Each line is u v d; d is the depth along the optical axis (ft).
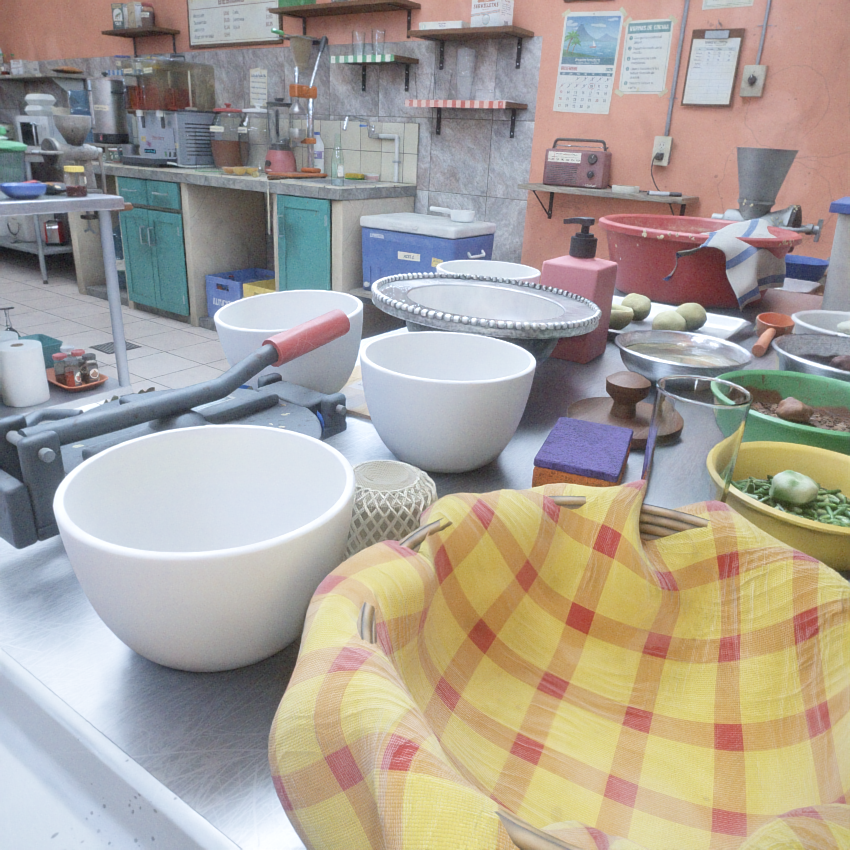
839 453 1.779
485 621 1.203
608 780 1.017
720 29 8.792
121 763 0.952
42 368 7.856
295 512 1.421
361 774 0.788
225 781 1.010
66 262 19.813
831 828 0.652
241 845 0.919
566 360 3.072
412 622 1.019
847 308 3.933
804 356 2.820
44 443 1.380
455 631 1.169
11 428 1.449
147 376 11.102
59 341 9.146
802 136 8.660
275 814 0.965
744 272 3.860
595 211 10.490
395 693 0.797
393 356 2.132
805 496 1.629
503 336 2.297
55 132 16.246
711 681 1.127
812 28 8.273
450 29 10.292
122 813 0.922
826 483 1.793
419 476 1.507
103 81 14.544
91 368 8.381
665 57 9.310
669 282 4.204
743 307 4.283
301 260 11.621
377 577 0.997
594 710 1.133
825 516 1.604
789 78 8.561
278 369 2.189
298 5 11.771
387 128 12.162
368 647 0.868
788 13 8.369
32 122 16.187
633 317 3.759
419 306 2.480
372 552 1.064
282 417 1.869
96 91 14.609
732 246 3.838
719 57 8.888
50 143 7.489
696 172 9.508
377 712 0.772
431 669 1.092
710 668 1.142
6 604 1.354
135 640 1.084
